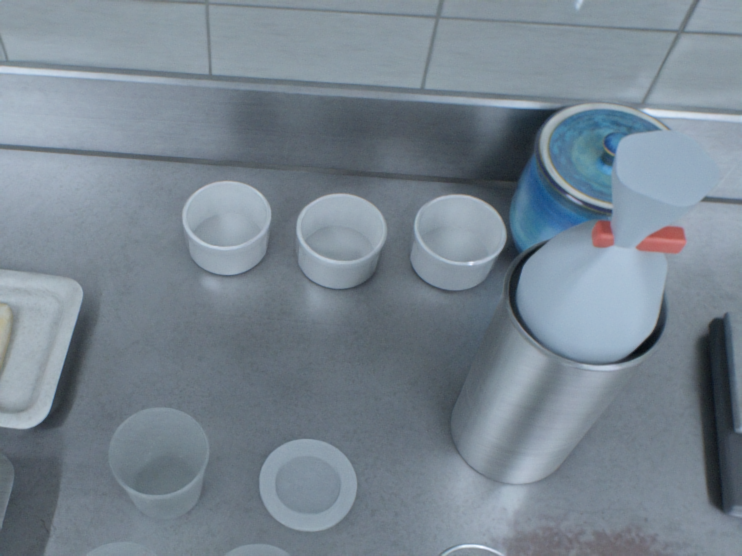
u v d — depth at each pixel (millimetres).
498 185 852
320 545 679
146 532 688
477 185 854
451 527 683
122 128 853
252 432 728
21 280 784
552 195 701
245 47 767
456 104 776
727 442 691
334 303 790
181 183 866
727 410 704
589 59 733
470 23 718
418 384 746
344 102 790
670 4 680
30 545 685
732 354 716
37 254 827
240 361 763
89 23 765
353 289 797
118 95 816
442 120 794
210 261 790
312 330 776
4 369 762
